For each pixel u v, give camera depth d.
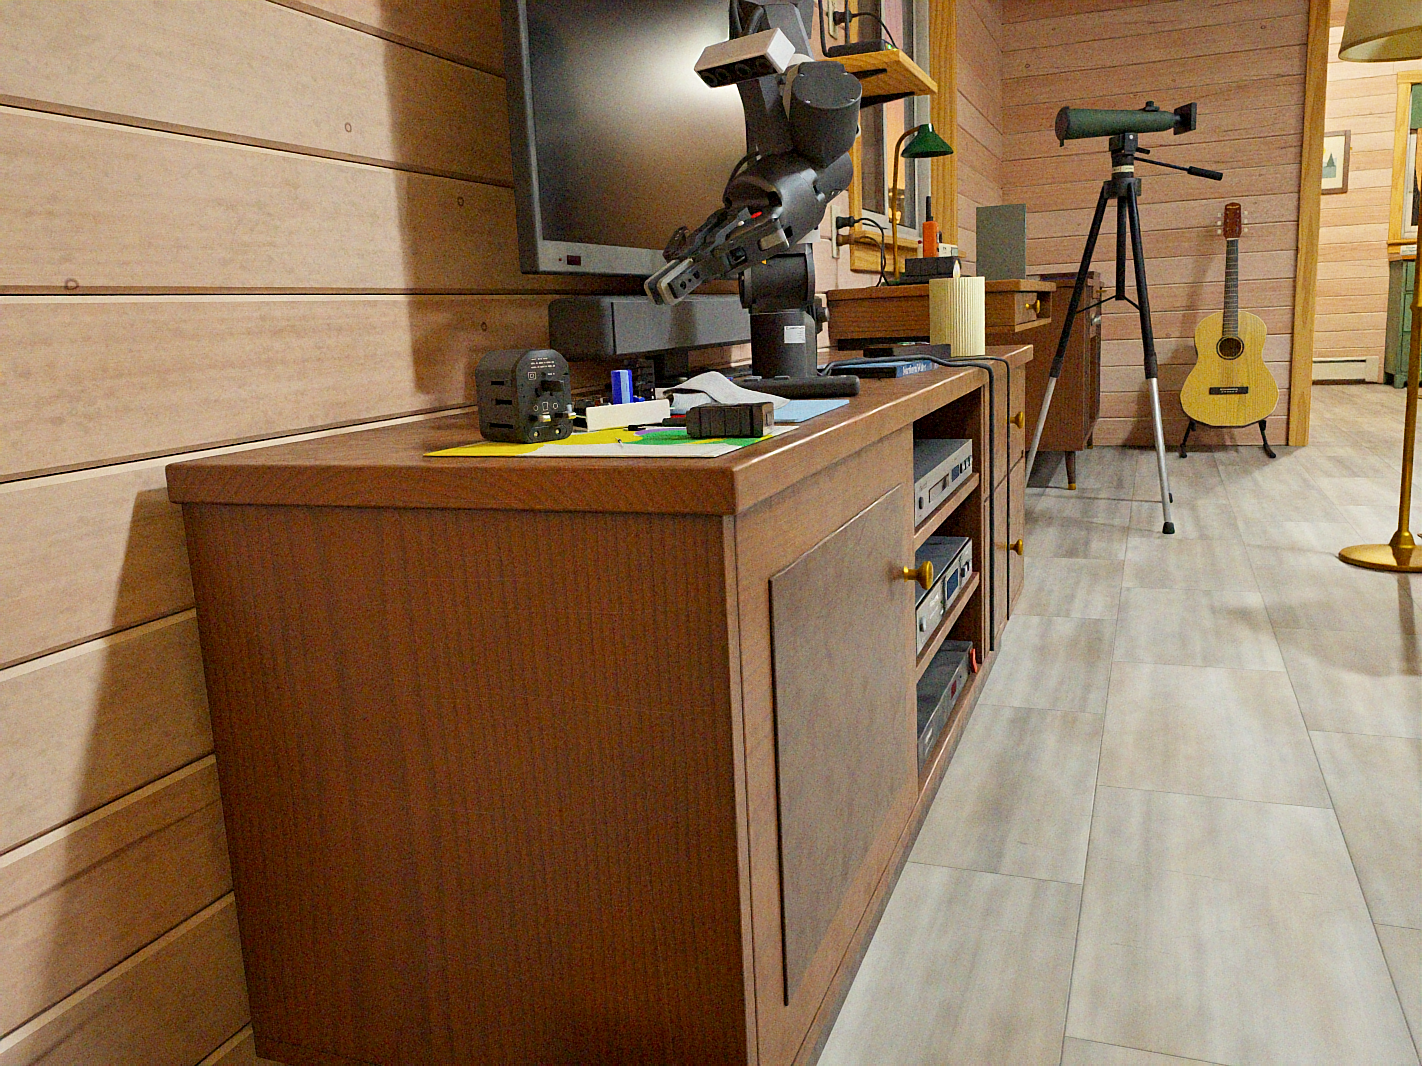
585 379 1.475
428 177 1.151
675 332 1.324
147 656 0.841
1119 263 3.490
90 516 0.793
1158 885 1.359
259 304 0.937
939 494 1.436
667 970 0.760
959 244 4.204
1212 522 3.469
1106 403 5.307
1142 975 1.181
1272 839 1.458
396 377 1.108
